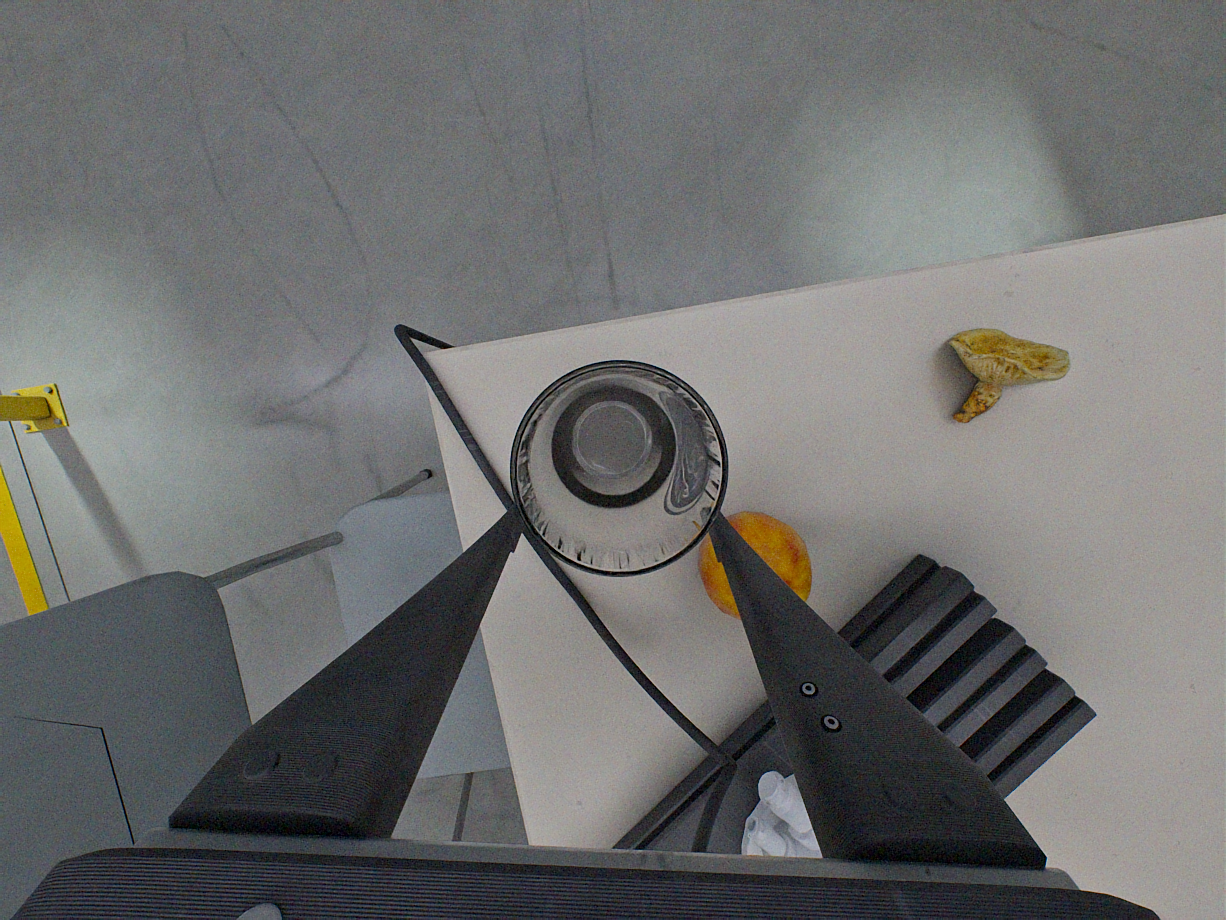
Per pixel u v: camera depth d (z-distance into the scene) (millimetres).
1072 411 317
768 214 1005
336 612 1074
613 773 336
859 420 312
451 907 51
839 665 93
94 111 937
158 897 50
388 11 934
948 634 289
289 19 930
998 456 319
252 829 64
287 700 80
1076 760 348
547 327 1016
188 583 409
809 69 974
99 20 918
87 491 1023
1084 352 312
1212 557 333
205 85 938
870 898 53
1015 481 321
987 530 325
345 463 1035
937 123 995
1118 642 338
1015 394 314
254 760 68
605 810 339
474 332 1012
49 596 1047
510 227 990
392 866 54
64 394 998
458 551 609
